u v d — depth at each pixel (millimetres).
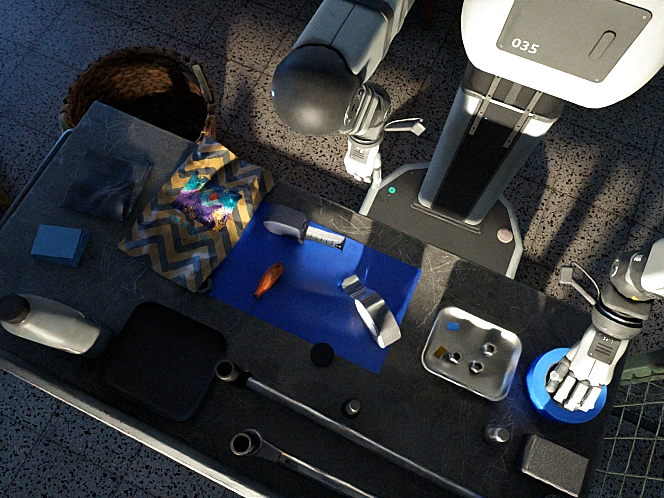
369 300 845
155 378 880
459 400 874
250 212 966
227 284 938
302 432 857
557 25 640
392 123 884
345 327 913
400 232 973
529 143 1163
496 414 867
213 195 979
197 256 946
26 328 715
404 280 941
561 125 2042
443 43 2168
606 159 1994
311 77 503
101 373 871
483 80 1053
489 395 869
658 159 1994
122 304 926
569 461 790
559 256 1865
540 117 1069
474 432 858
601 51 643
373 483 832
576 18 621
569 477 783
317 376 886
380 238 968
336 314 920
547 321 919
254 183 979
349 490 803
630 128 2039
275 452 825
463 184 1427
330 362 887
